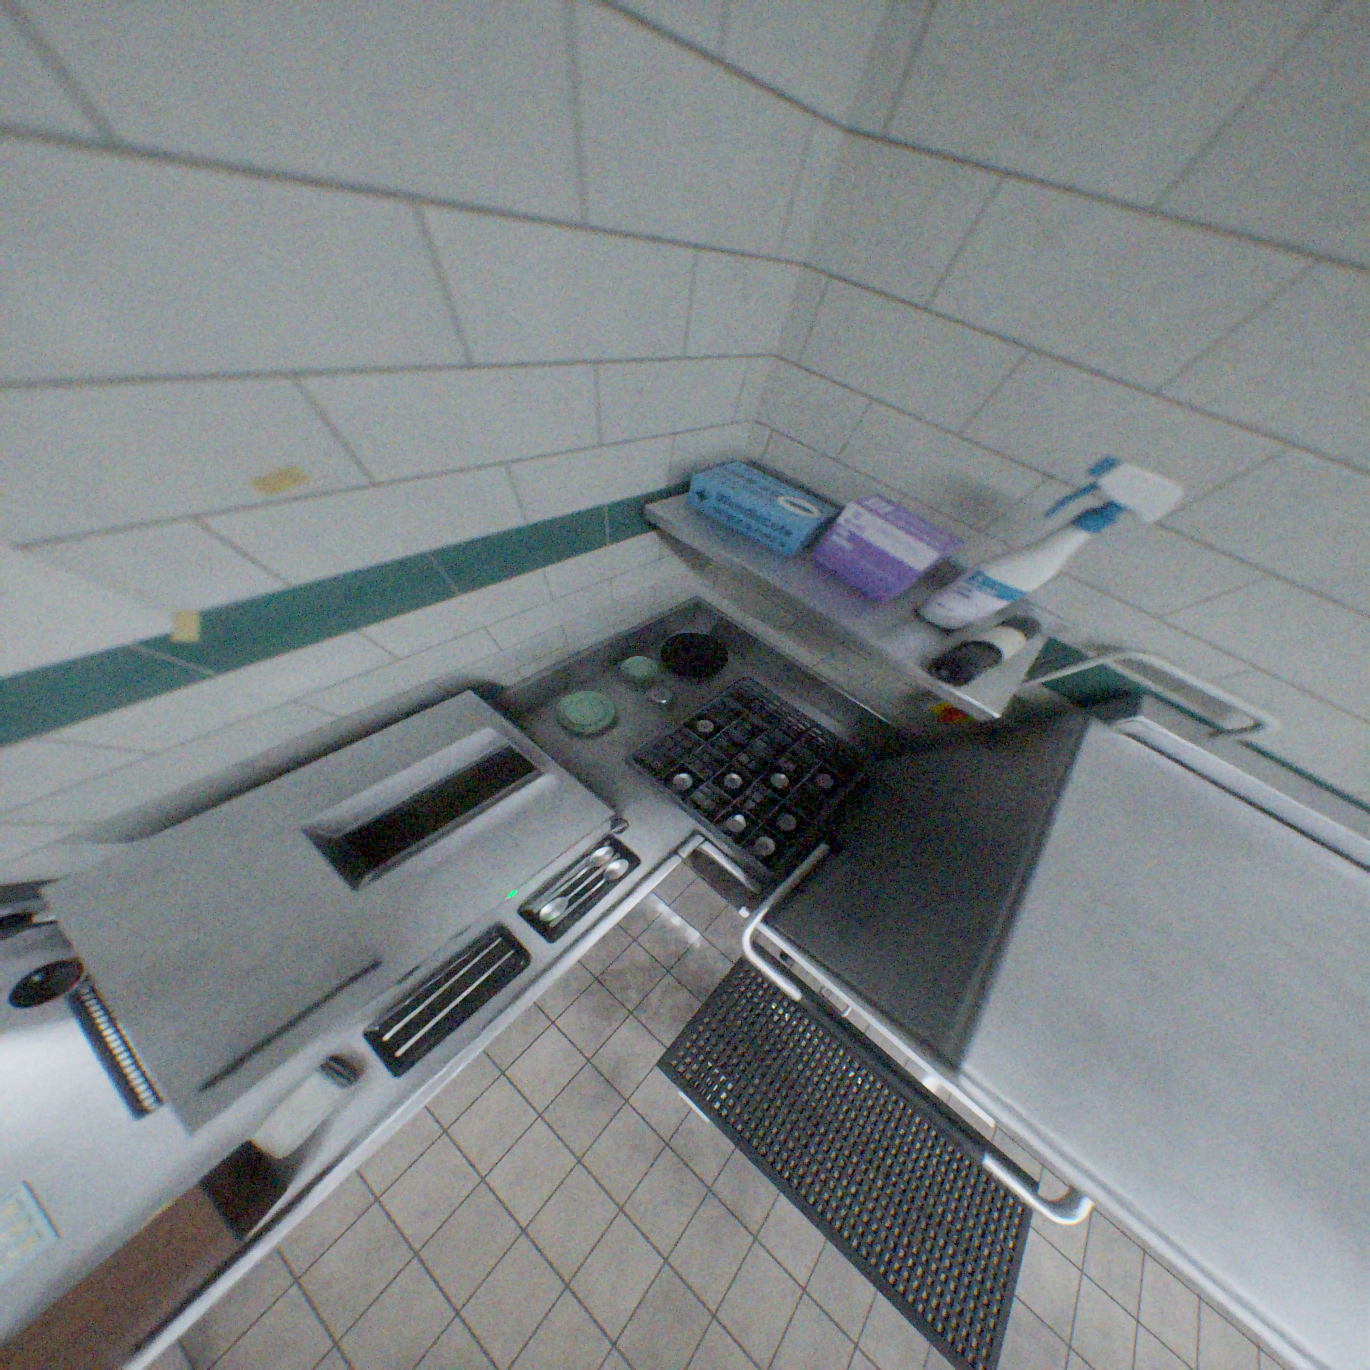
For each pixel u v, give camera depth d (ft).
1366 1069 1.110
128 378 0.739
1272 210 0.901
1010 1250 3.684
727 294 1.388
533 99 0.777
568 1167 3.488
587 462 1.596
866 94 1.123
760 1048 4.193
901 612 1.803
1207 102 0.862
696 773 2.870
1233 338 1.048
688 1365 3.027
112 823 1.541
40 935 1.704
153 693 1.237
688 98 0.917
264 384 0.855
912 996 1.188
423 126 0.722
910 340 1.452
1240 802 1.652
